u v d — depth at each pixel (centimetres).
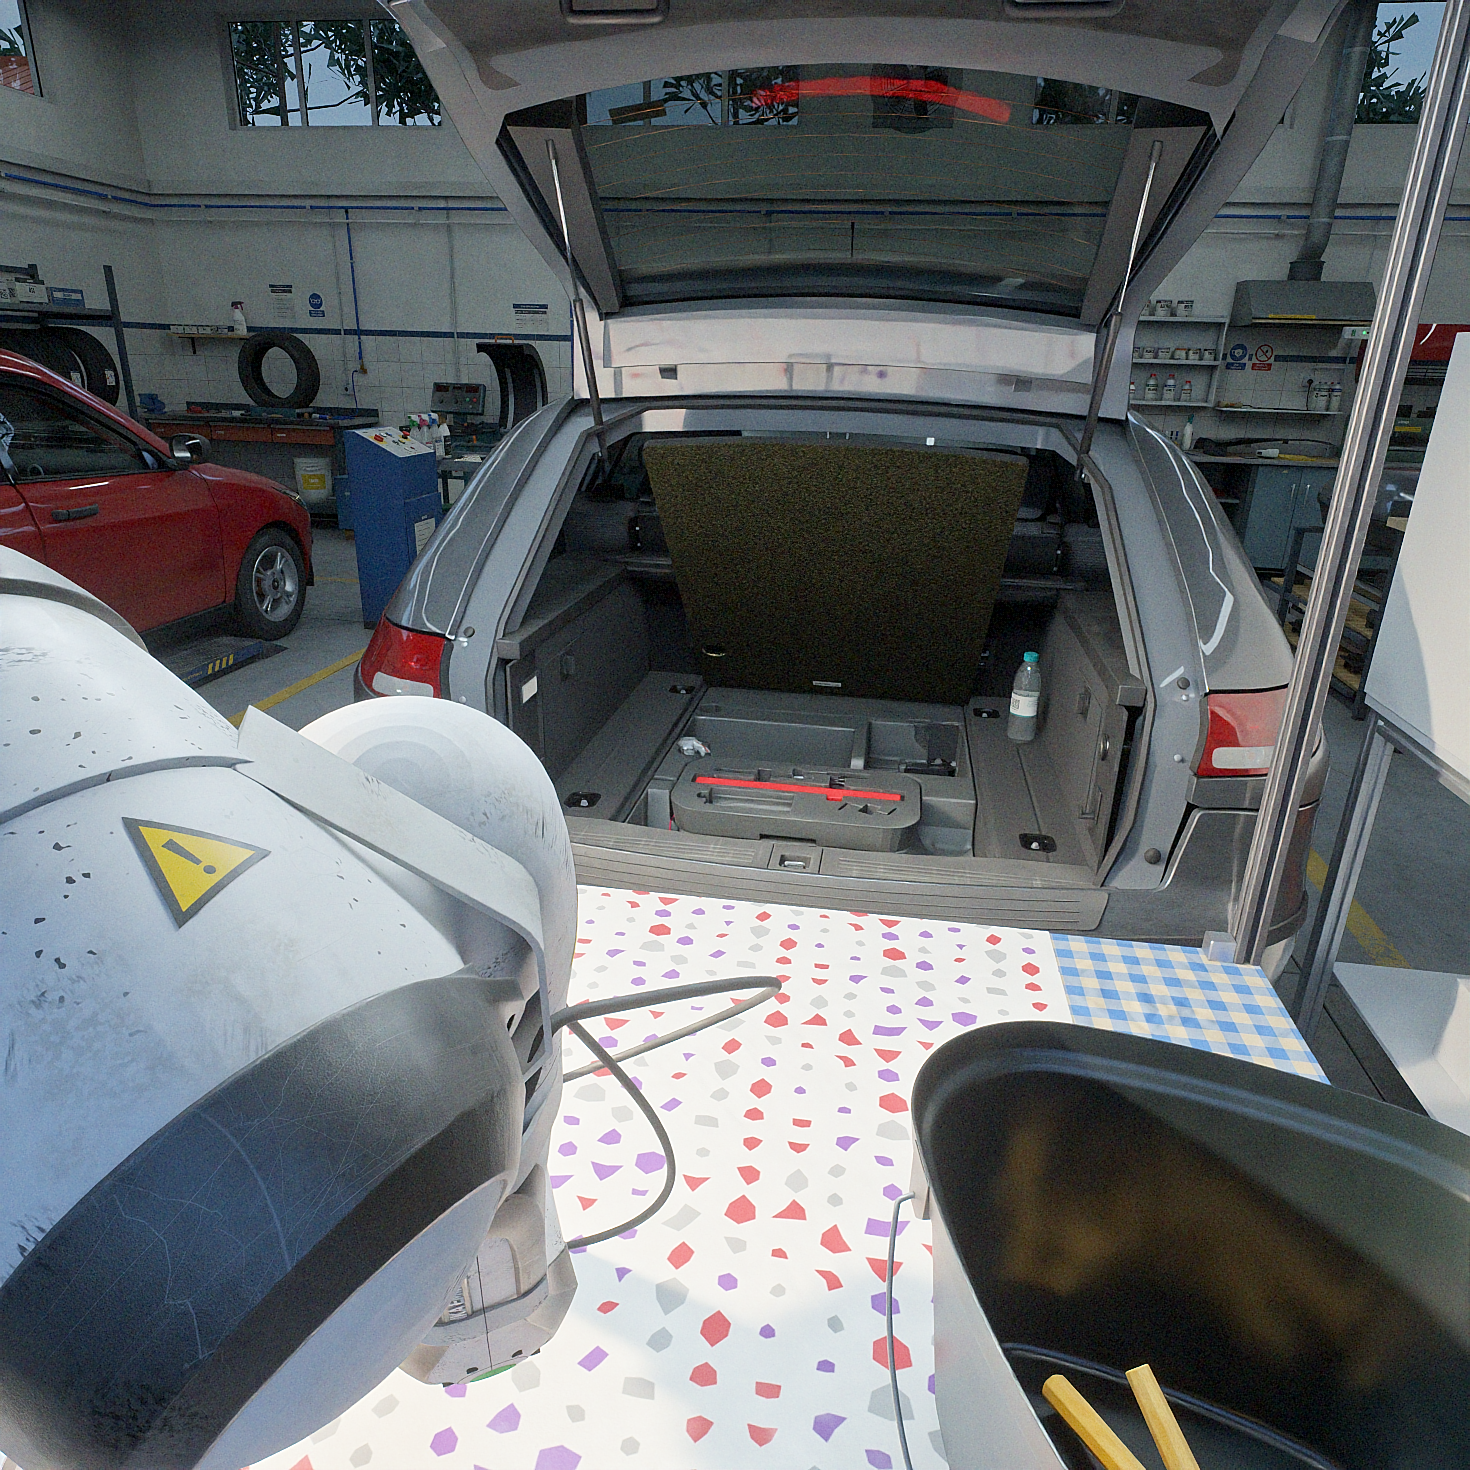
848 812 197.1
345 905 20.5
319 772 23.7
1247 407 752.9
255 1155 15.9
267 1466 62.9
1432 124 89.0
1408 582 188.6
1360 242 705.9
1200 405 743.7
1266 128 141.7
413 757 27.8
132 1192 15.3
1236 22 120.1
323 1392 17.0
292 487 894.3
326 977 18.6
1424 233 92.4
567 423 194.3
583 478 261.9
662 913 126.7
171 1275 15.1
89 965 16.8
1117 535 169.9
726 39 137.7
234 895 18.6
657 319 186.6
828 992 111.9
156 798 19.3
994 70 138.4
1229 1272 65.7
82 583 392.4
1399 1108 60.3
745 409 194.9
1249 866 117.3
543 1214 40.5
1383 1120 60.8
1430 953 270.4
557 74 143.8
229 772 21.3
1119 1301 68.9
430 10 127.0
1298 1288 63.9
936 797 205.1
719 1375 69.3
